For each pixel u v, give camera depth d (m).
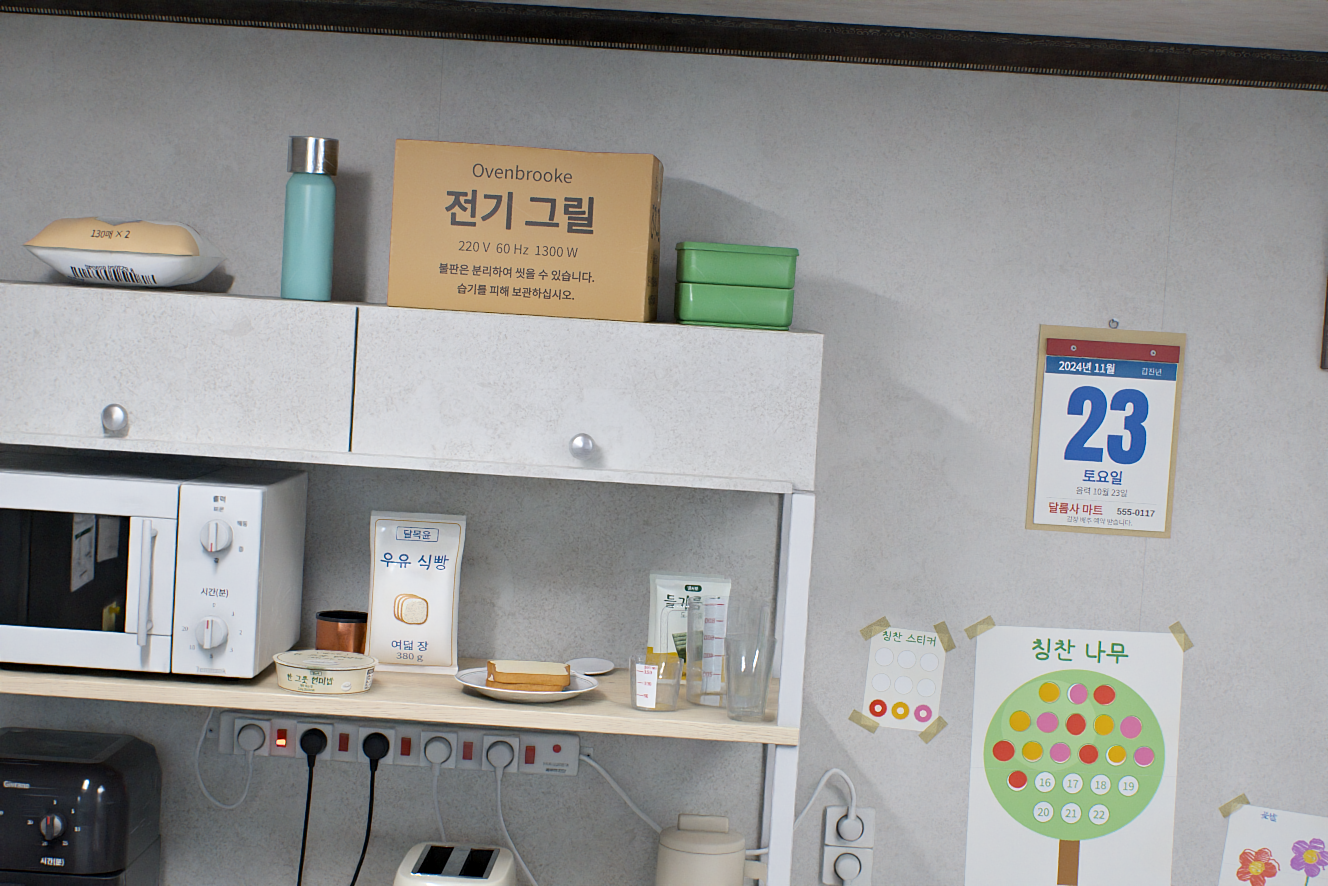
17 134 3.370
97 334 2.984
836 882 3.393
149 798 3.231
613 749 3.367
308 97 3.356
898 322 3.354
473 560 3.356
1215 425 3.351
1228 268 3.336
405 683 3.093
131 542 2.971
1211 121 3.324
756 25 3.286
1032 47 3.290
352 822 3.384
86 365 2.987
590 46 3.336
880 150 3.339
